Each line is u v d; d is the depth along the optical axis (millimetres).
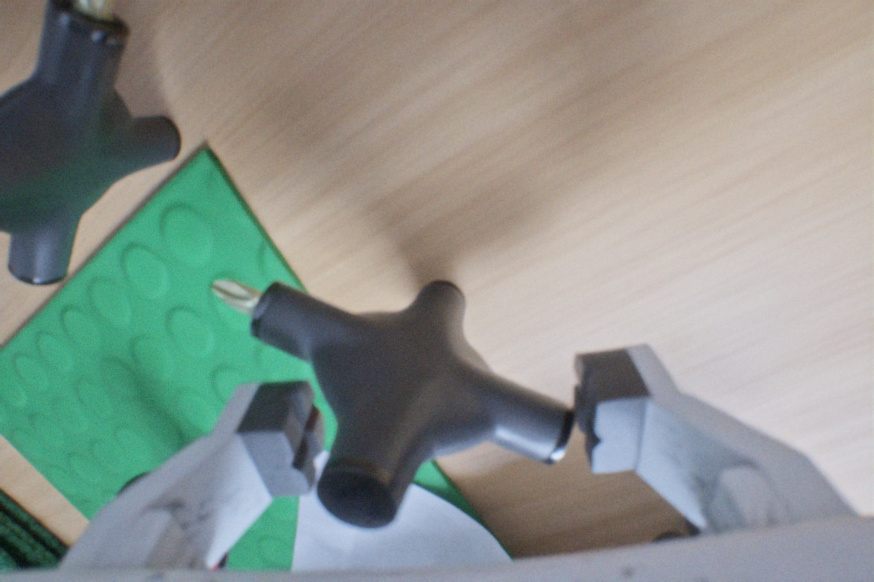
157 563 56
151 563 55
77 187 96
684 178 105
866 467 126
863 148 94
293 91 114
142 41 116
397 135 114
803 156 97
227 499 76
